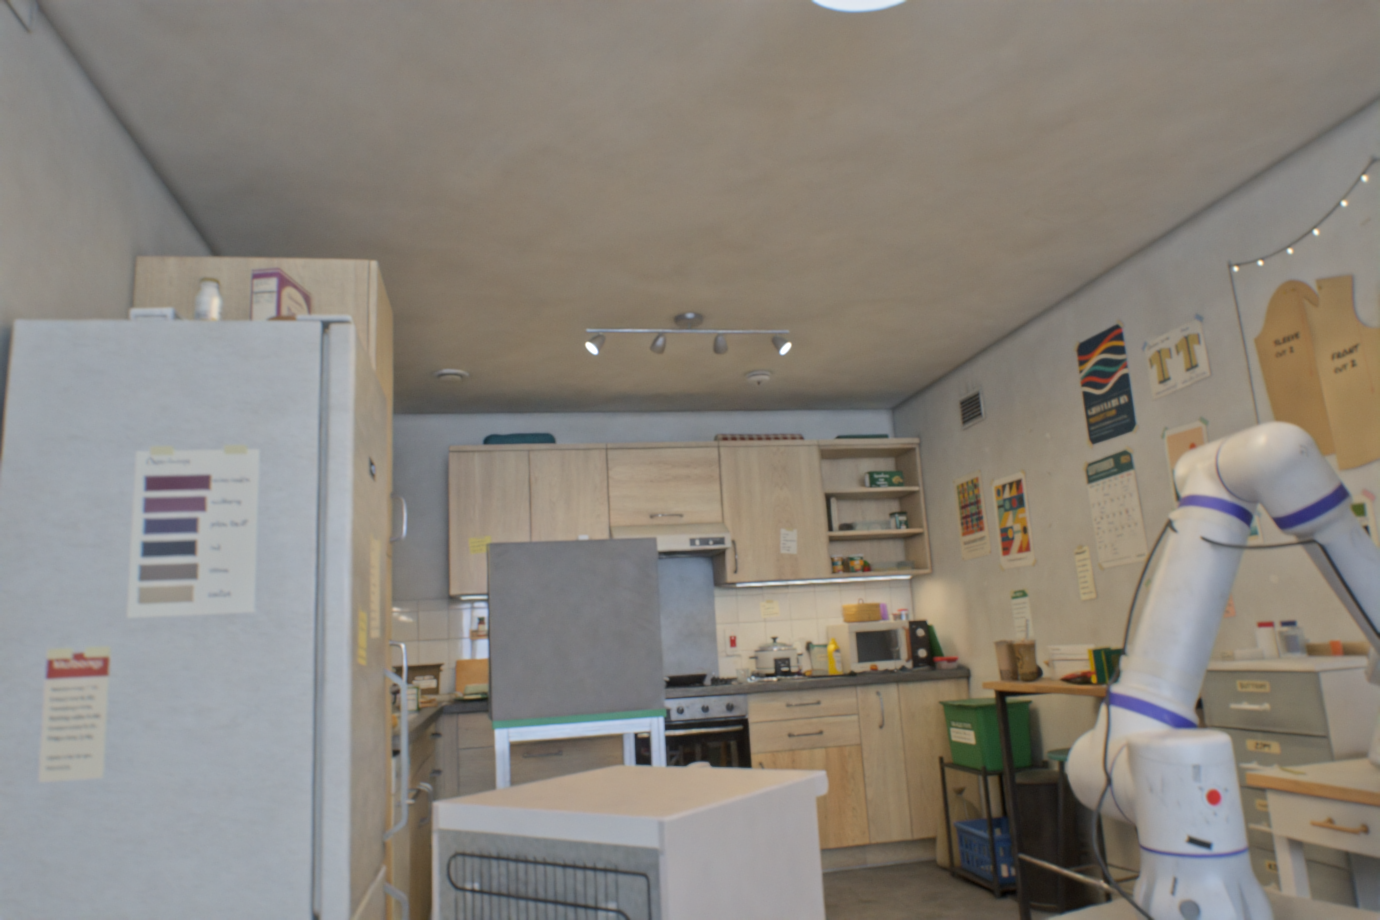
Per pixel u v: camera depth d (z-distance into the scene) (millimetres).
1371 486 2532
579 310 3709
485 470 4796
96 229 2113
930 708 4723
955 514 4891
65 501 1654
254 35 1977
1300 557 2767
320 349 1799
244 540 1698
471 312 3660
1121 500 3574
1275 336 2840
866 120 2457
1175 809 1455
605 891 1474
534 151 2513
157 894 1556
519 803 1654
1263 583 2905
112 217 2203
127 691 1611
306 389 1774
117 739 1593
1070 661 3407
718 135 2489
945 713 4382
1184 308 3224
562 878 1526
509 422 5206
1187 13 2085
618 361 4397
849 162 2672
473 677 4829
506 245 3081
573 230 3001
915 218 3060
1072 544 3890
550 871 1542
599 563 3473
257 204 2703
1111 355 3615
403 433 5084
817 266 3411
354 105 2253
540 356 4254
